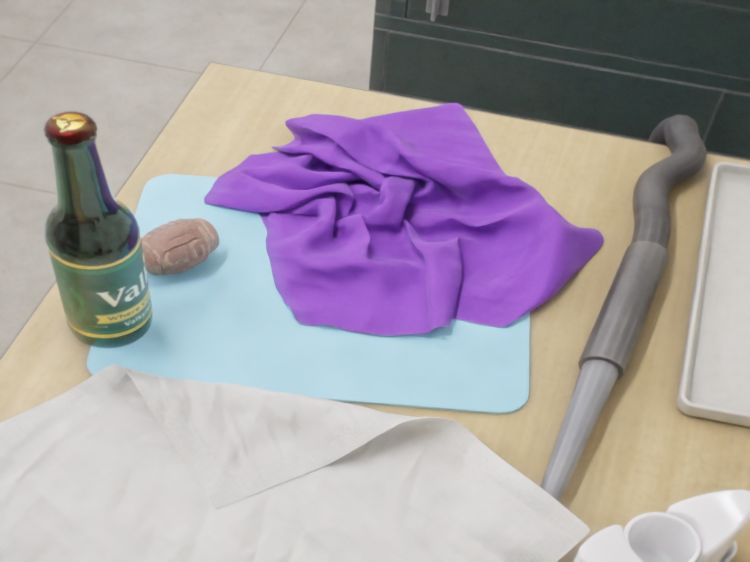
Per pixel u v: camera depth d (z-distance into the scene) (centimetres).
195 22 266.5
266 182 103.0
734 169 107.4
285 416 86.9
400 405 89.5
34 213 224.1
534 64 193.8
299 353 92.3
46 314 94.4
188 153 107.8
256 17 268.7
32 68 253.3
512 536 81.8
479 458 86.2
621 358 90.0
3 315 207.0
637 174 108.2
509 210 100.5
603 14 182.9
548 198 105.6
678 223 104.1
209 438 86.1
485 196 101.8
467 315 95.2
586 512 84.0
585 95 196.3
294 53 260.3
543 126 112.3
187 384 87.3
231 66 116.6
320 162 106.0
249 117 111.5
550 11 184.8
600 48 188.1
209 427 86.3
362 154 104.4
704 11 178.0
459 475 85.6
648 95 193.1
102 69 253.9
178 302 95.4
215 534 81.5
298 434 86.5
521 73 196.0
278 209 100.8
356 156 104.1
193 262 95.8
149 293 90.8
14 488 83.4
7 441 86.0
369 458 86.3
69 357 91.6
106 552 80.2
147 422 87.6
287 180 102.8
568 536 80.8
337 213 102.5
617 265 100.4
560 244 97.1
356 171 103.0
